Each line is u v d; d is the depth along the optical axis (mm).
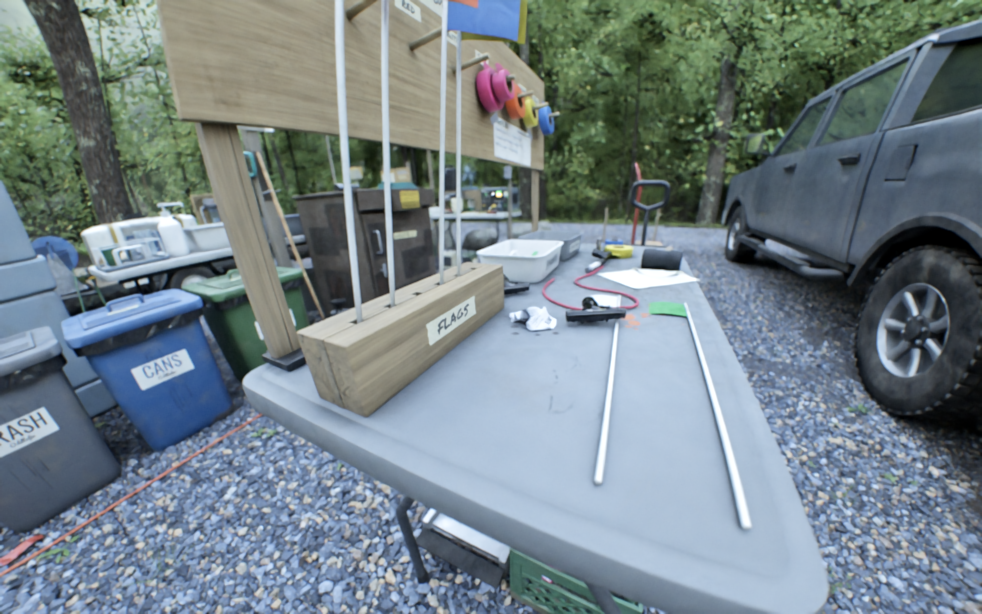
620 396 310
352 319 314
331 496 982
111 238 2340
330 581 737
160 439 1119
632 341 423
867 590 590
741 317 2275
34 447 743
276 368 383
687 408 287
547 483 219
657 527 182
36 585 610
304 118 352
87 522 789
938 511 713
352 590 719
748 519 175
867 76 1564
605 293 628
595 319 471
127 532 798
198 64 244
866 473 913
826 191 1837
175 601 642
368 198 1758
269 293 363
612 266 854
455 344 425
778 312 2352
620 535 180
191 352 1186
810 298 2639
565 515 195
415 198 2022
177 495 944
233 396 1513
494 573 715
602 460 229
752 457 226
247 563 764
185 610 630
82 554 704
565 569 191
